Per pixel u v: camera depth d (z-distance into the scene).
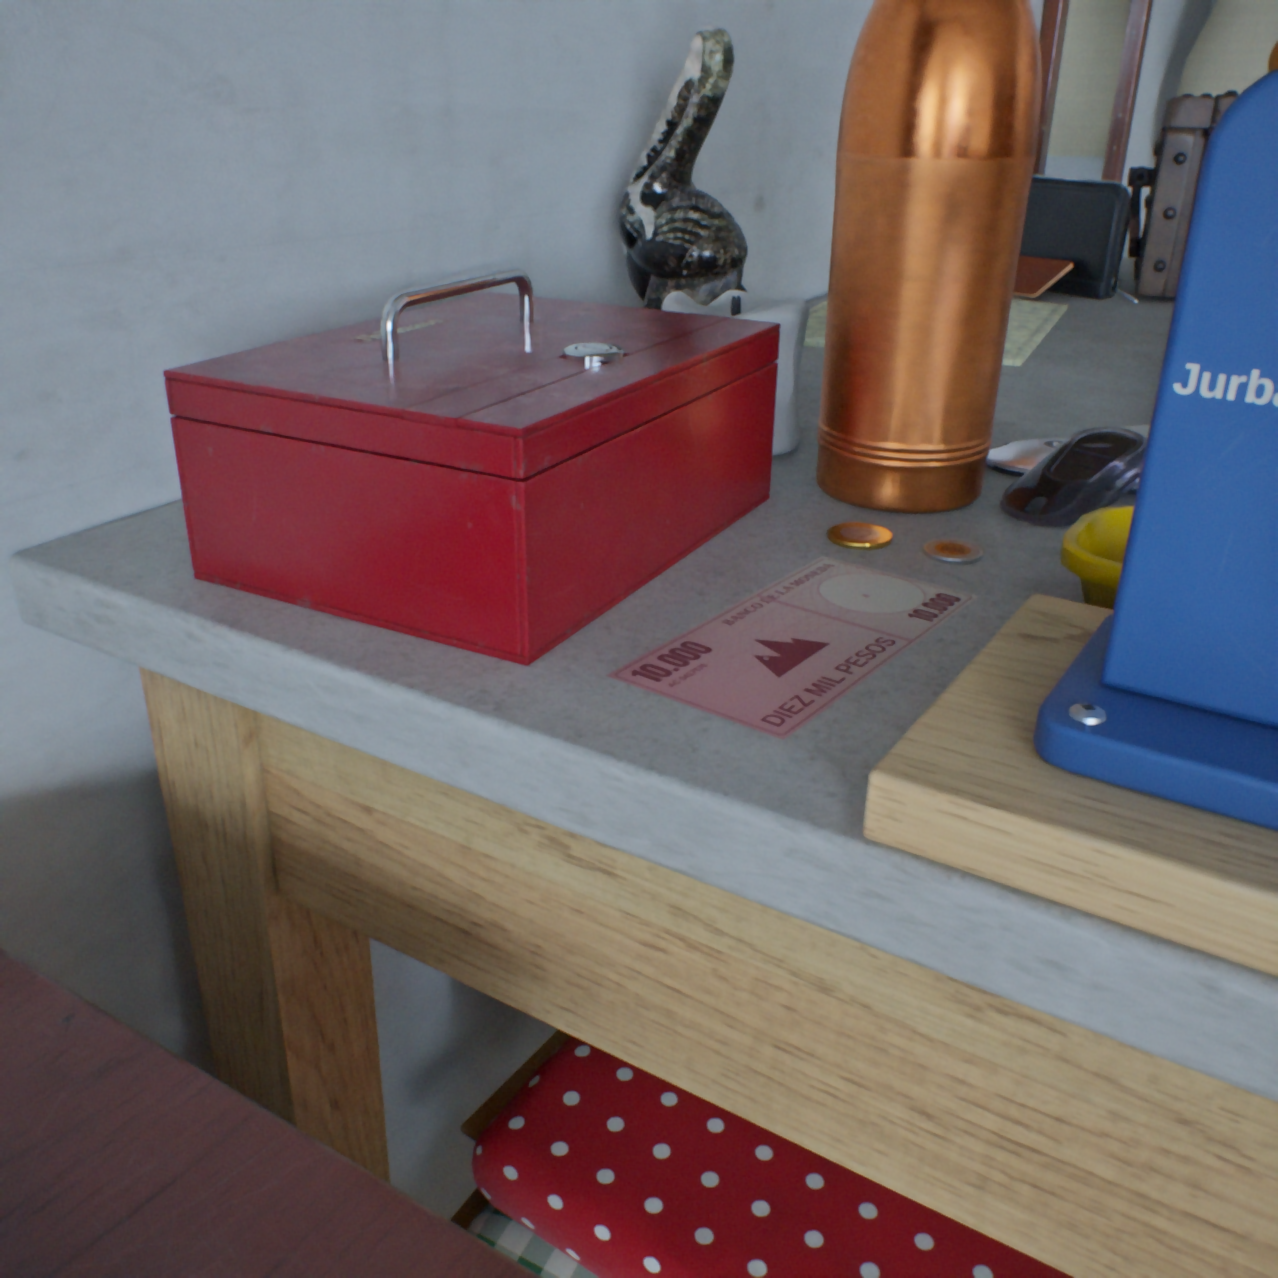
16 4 0.436
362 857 0.486
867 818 0.305
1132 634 0.306
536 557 0.384
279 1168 0.313
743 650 0.408
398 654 0.403
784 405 0.601
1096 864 0.275
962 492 0.538
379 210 0.606
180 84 0.498
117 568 0.468
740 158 0.891
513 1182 0.640
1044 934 0.285
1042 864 0.283
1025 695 0.337
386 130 0.597
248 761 0.496
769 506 0.544
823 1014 0.382
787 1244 0.599
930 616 0.435
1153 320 0.973
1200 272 0.269
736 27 0.843
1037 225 1.087
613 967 0.428
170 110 0.497
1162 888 0.269
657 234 0.671
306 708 0.408
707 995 0.408
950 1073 0.363
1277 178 0.255
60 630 0.476
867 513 0.537
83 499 0.507
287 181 0.555
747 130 0.889
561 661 0.399
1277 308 0.263
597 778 0.346
